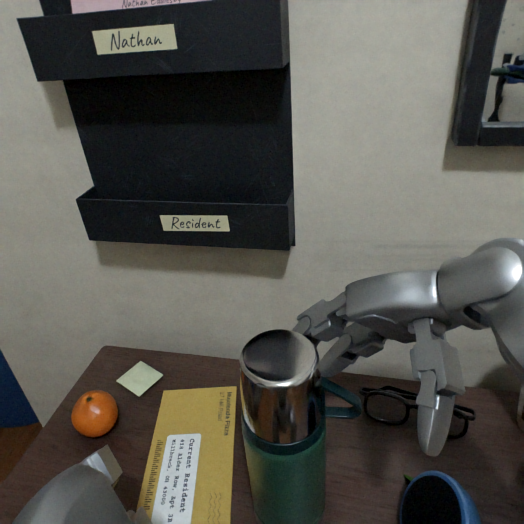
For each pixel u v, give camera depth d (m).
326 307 0.379
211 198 0.556
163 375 0.633
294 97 0.467
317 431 0.352
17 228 0.667
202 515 0.456
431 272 0.329
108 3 0.439
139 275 0.662
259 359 0.335
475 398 0.555
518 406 0.509
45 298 0.741
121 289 0.687
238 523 0.448
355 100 0.455
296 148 0.497
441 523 0.386
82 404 0.534
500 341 0.266
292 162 0.505
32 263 0.701
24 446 1.478
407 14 0.403
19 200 0.635
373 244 0.541
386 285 0.338
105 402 0.544
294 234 0.557
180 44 0.420
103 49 0.439
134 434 0.551
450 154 0.462
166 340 0.729
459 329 0.581
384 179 0.493
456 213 0.496
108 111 0.524
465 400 0.554
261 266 0.600
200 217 0.522
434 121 0.448
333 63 0.441
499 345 0.275
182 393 0.598
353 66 0.438
